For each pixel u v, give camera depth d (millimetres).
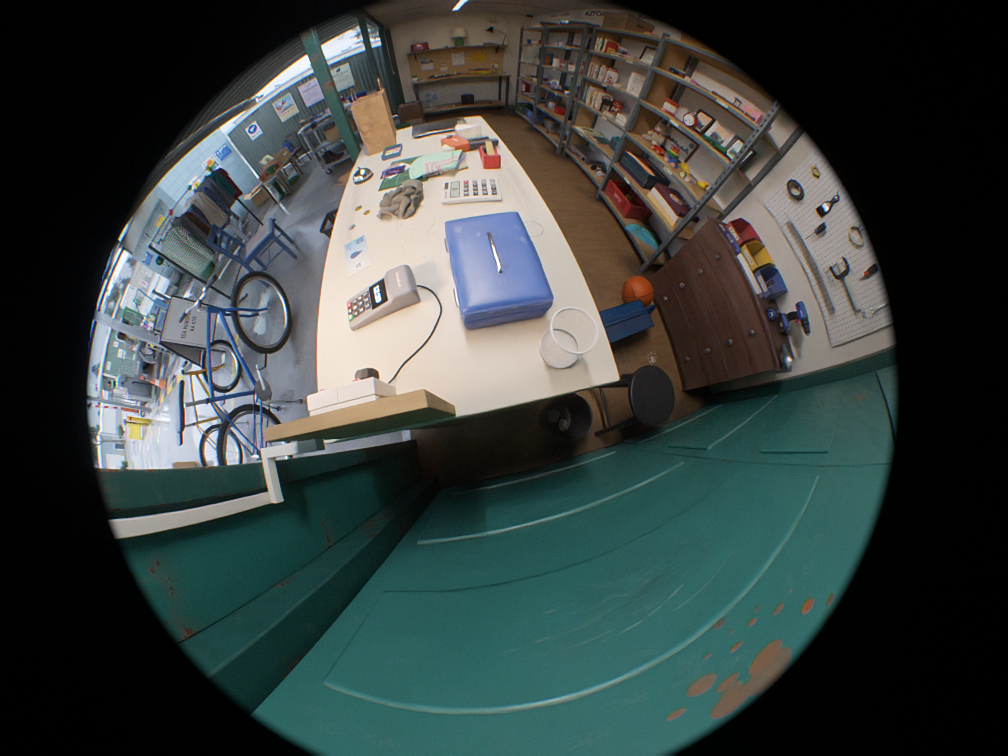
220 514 144
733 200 555
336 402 254
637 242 1414
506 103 1827
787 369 483
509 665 137
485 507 769
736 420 682
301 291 1463
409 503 781
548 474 1071
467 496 997
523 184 522
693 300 1051
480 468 1291
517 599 270
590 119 1187
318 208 1648
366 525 561
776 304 589
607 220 1605
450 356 436
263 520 241
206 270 1437
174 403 1249
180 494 80
